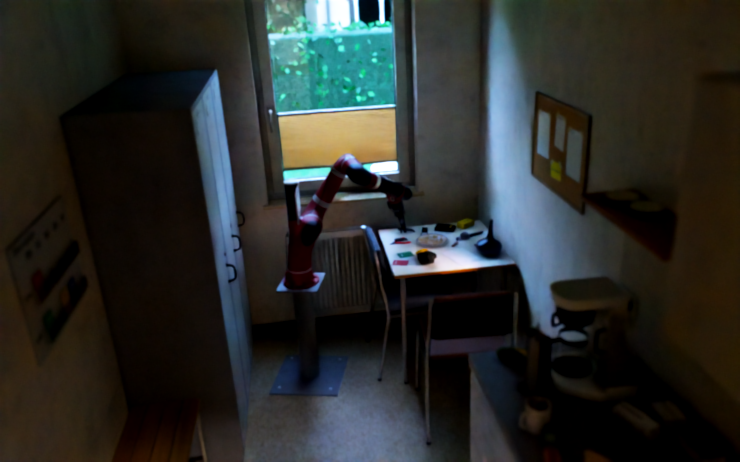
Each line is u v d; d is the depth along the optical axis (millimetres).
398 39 4041
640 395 2257
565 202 2923
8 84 2173
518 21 3344
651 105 2184
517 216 3643
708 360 1448
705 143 1382
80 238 2701
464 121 4199
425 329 3549
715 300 1401
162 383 3105
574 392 2241
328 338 4433
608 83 2462
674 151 2078
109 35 3456
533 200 3368
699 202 1422
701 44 1897
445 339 3255
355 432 3526
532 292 3520
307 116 4154
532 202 3385
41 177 2364
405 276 3593
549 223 3179
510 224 3780
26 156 2255
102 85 3233
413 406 3709
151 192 2755
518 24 3348
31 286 2164
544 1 2990
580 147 2724
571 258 2957
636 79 2263
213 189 3095
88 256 2777
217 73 3870
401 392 3835
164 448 2798
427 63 4025
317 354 3962
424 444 3414
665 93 2097
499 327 3231
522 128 3429
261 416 3691
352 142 4260
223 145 3698
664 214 2103
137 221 2793
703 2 1871
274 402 3804
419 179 4303
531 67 3223
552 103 2974
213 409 3200
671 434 2071
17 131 2204
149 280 2901
